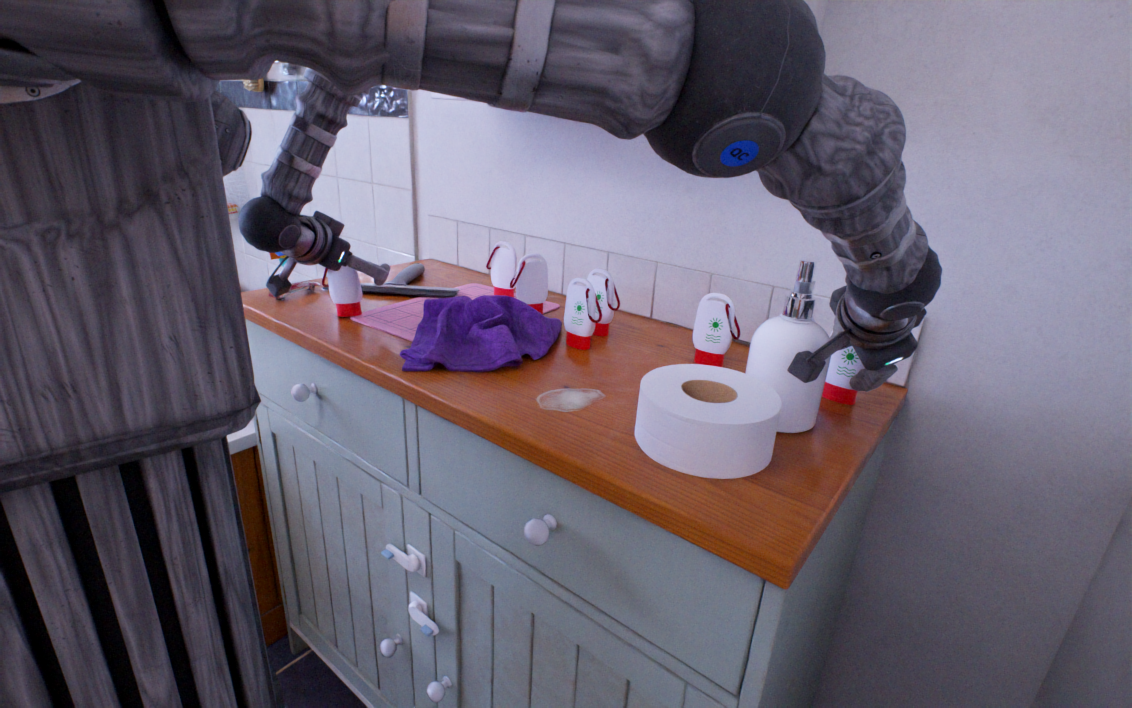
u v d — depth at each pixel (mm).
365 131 1397
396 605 957
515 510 694
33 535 386
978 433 767
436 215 1331
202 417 389
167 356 364
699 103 264
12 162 302
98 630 450
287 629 1338
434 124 1259
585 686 708
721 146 276
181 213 344
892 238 405
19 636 400
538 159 1107
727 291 926
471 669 870
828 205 343
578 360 838
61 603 409
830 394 752
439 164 1281
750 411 579
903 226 406
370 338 879
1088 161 636
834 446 644
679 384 631
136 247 336
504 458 682
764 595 506
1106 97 615
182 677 504
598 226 1060
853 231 376
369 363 794
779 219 856
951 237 731
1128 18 591
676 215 958
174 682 477
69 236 320
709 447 563
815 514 528
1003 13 648
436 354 779
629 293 1043
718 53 254
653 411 589
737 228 899
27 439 335
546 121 1073
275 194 735
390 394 803
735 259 914
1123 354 658
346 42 220
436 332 890
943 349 767
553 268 1140
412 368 774
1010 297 709
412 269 1176
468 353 821
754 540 491
